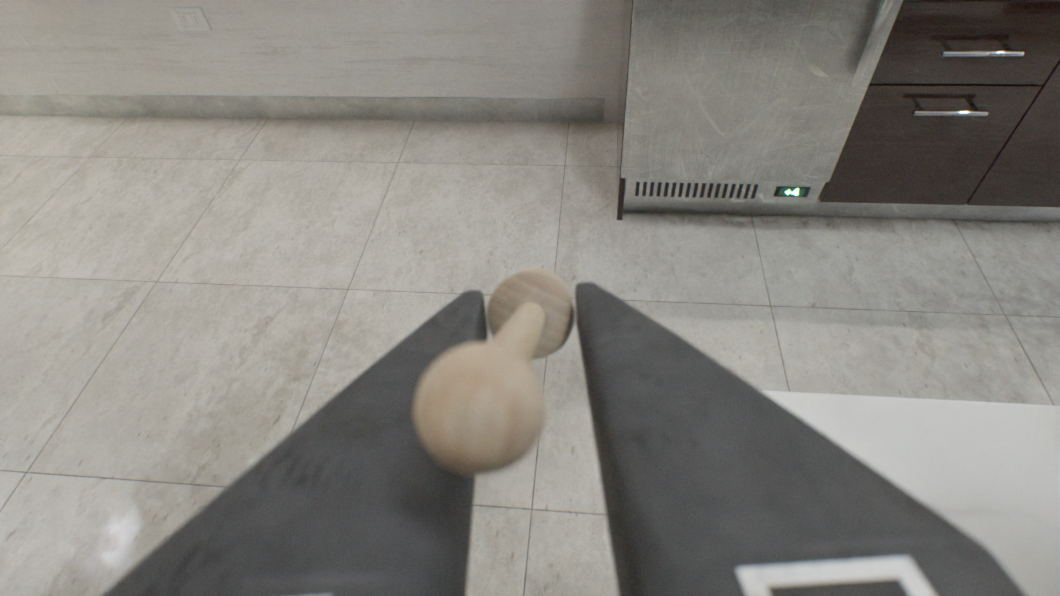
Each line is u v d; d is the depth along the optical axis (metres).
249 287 1.761
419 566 0.067
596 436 0.101
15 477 1.393
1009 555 0.339
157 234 1.936
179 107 2.359
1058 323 1.542
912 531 0.065
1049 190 1.624
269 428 1.447
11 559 1.268
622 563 0.073
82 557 1.264
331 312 1.682
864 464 0.076
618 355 0.104
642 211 1.899
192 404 1.502
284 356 1.588
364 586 0.064
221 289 1.761
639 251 1.783
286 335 1.635
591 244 1.812
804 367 1.490
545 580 1.192
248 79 2.239
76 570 1.247
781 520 0.068
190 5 2.039
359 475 0.080
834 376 1.469
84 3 2.069
